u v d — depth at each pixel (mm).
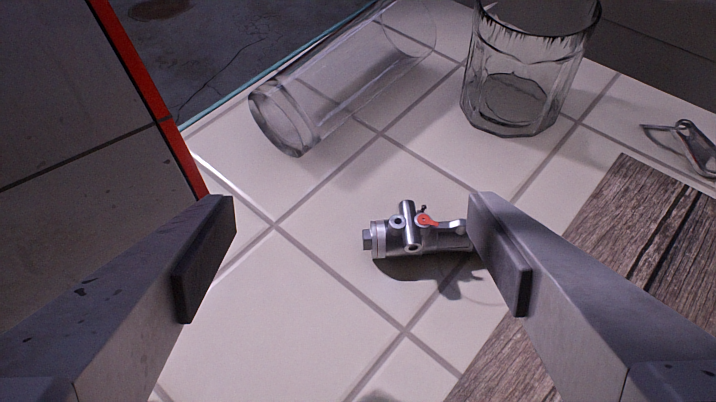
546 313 65
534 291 69
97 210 102
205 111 367
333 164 336
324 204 315
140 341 58
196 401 241
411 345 257
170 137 103
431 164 335
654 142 347
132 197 105
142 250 71
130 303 57
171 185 110
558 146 345
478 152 342
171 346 68
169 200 113
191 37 1888
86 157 95
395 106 371
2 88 84
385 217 308
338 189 322
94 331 52
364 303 272
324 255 291
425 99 376
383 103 374
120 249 115
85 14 89
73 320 54
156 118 99
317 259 290
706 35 445
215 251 84
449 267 286
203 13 1989
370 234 278
